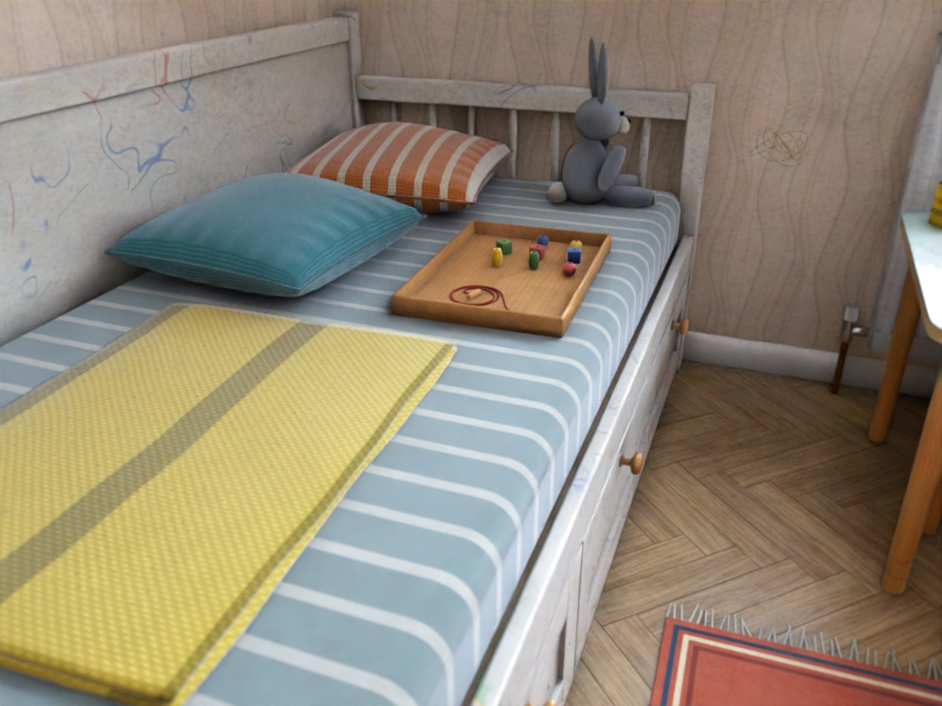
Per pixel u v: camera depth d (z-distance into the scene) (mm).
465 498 794
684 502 1478
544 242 1391
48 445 866
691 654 1160
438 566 710
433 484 815
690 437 1667
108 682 589
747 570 1320
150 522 752
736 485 1522
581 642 1128
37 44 1166
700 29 1659
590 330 1128
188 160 1428
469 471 834
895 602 1255
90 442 871
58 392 967
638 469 1191
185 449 857
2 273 1115
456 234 1486
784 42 1615
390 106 1908
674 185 1812
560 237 1419
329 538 744
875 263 1732
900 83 1575
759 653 1161
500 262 1319
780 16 1598
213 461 838
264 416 915
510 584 804
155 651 614
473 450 868
